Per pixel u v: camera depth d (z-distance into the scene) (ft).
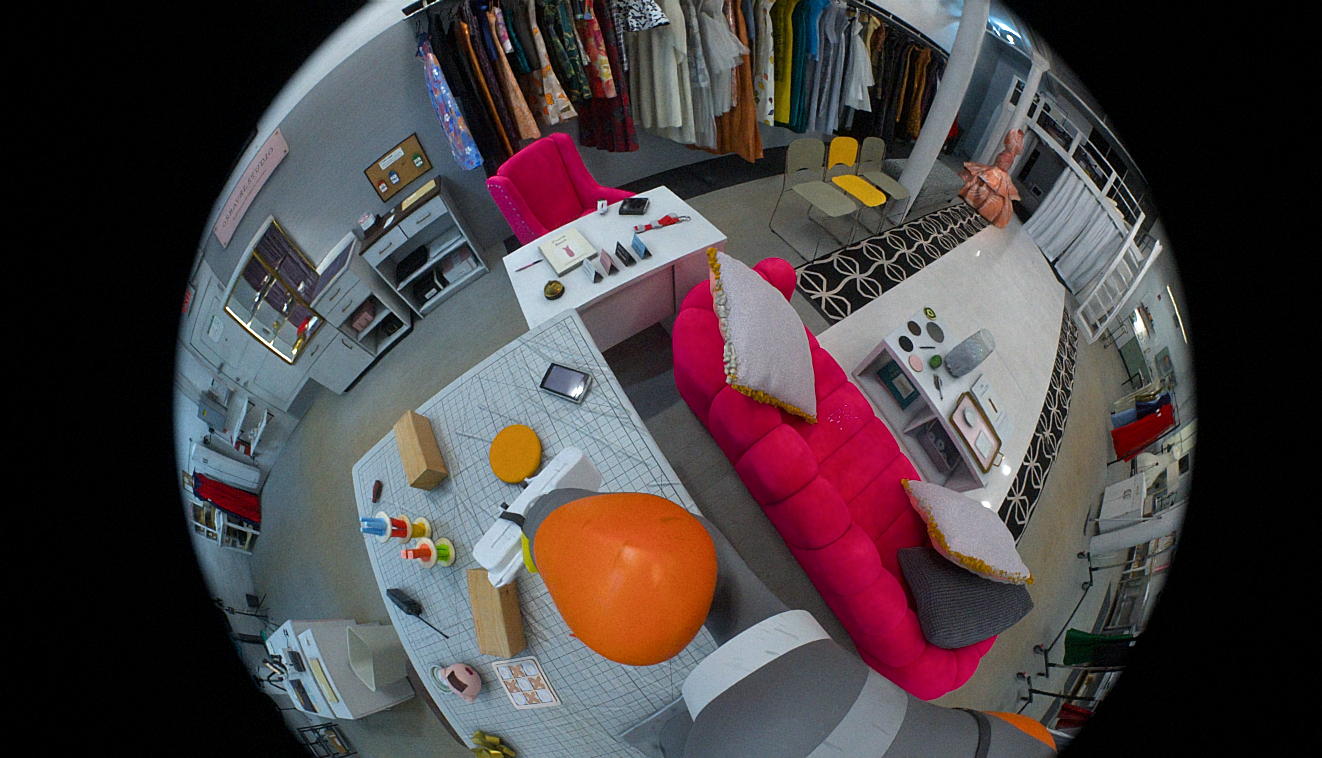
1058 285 8.351
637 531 0.593
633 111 6.127
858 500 3.967
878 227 7.328
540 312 3.639
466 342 6.431
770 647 0.475
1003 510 4.760
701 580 0.583
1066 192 5.196
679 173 8.730
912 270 7.272
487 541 1.022
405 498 2.188
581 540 0.610
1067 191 5.070
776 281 4.405
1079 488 4.578
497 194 4.064
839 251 7.368
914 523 3.764
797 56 4.907
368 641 2.574
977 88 7.363
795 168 6.001
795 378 3.531
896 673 2.425
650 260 3.913
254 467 3.767
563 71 3.531
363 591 4.080
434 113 3.375
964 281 7.319
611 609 0.503
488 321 6.627
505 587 1.819
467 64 2.294
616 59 3.769
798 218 7.870
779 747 0.259
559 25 2.621
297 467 5.054
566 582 0.581
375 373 6.228
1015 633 3.446
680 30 3.437
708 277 4.723
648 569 0.529
